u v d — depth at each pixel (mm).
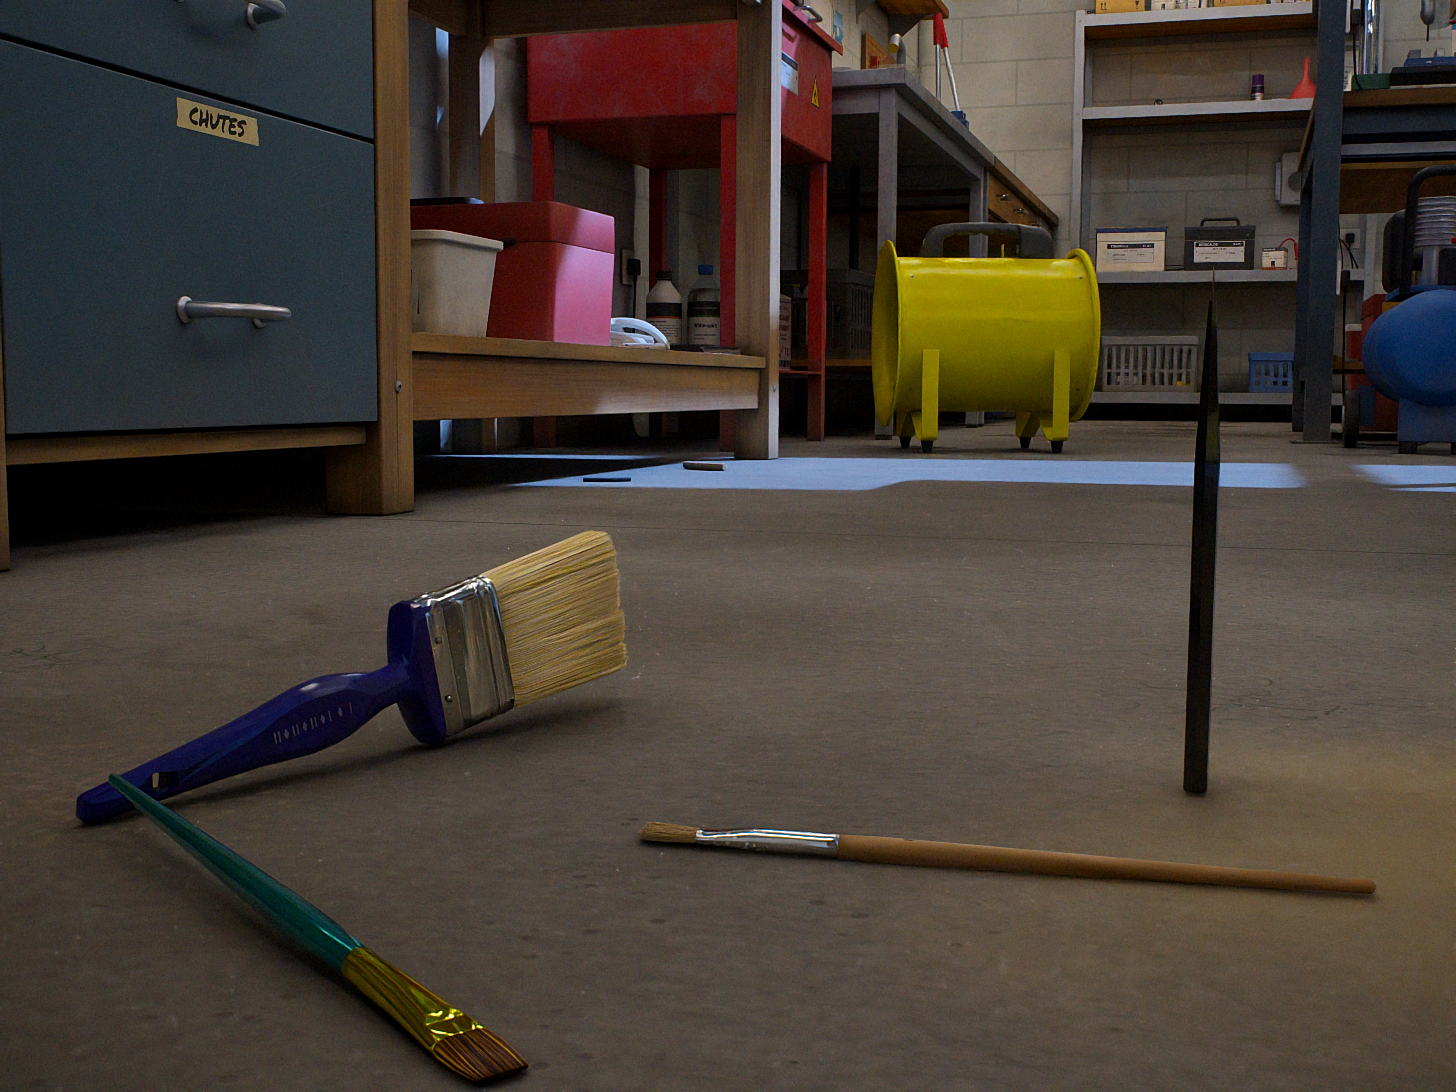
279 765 525
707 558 1175
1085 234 7125
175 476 2217
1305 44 6772
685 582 1028
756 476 2282
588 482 2117
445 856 424
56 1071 289
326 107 1424
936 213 5428
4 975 336
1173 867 401
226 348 1297
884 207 3920
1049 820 463
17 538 1303
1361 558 1197
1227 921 374
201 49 1250
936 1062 295
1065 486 2081
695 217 4401
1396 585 1030
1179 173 6979
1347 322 6825
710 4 2786
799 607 913
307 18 1390
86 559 1147
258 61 1323
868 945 358
